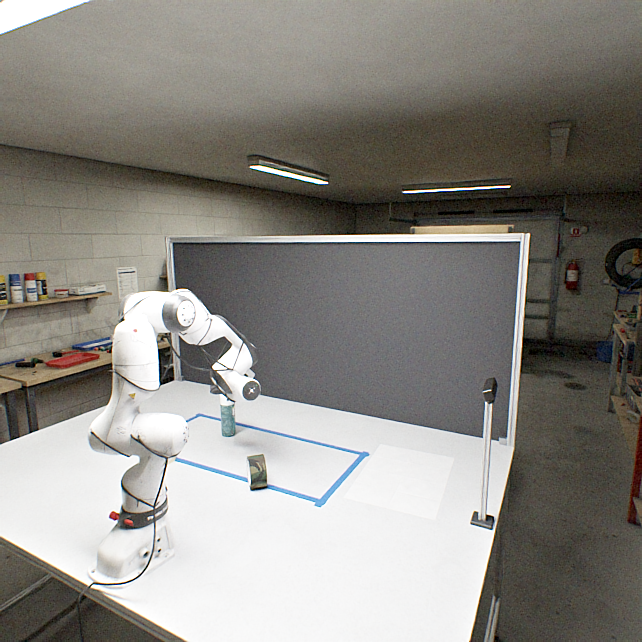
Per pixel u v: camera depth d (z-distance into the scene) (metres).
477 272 1.787
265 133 2.777
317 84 1.902
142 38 1.457
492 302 1.777
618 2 1.254
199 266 2.483
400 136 2.885
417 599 1.044
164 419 1.142
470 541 1.242
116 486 1.532
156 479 1.160
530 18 1.342
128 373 1.100
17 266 3.181
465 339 1.851
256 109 2.262
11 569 2.393
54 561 1.176
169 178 4.370
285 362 2.306
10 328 3.170
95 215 3.694
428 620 0.986
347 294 2.076
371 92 2.012
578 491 3.088
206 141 2.991
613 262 5.578
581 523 2.743
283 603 1.035
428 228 5.954
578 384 5.330
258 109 2.263
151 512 1.160
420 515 1.359
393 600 1.041
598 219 6.741
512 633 1.984
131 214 4.008
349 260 2.044
